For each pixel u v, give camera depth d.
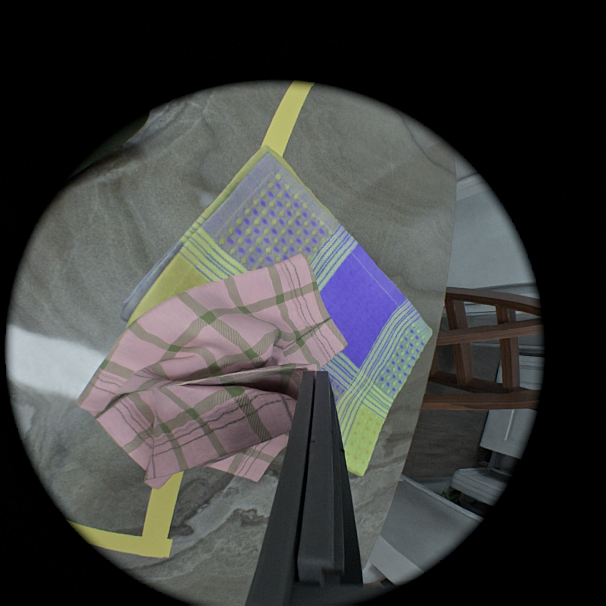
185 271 0.140
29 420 0.125
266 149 0.155
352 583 0.061
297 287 0.171
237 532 0.184
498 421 1.903
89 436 0.141
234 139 0.165
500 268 1.017
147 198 0.146
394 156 0.230
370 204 0.218
